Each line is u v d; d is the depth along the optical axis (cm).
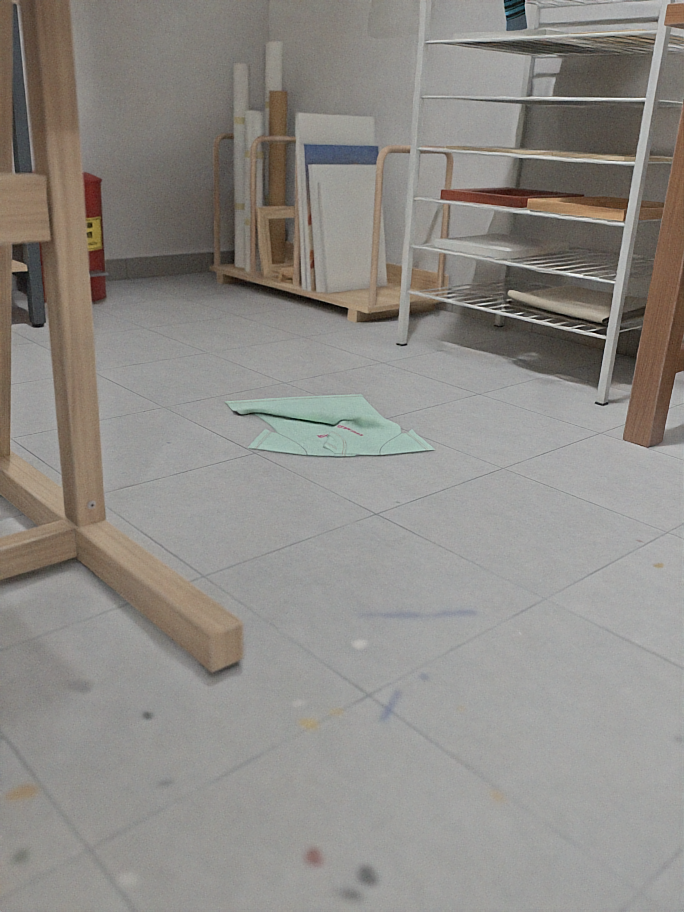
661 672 100.2
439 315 283.4
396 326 265.1
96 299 279.3
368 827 76.2
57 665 96.2
